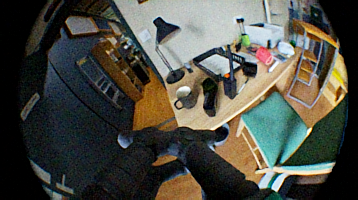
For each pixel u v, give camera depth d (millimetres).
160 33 346
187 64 716
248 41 634
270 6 442
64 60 548
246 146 771
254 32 571
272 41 466
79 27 751
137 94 2186
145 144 52
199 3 542
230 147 850
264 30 456
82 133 556
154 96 2106
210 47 842
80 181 233
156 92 2184
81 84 867
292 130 305
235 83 352
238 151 780
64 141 305
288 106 408
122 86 1926
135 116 1913
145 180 52
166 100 1828
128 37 4967
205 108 360
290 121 347
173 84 713
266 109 506
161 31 342
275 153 307
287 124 354
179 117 483
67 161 235
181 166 75
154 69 809
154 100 2000
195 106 488
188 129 79
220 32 761
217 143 768
